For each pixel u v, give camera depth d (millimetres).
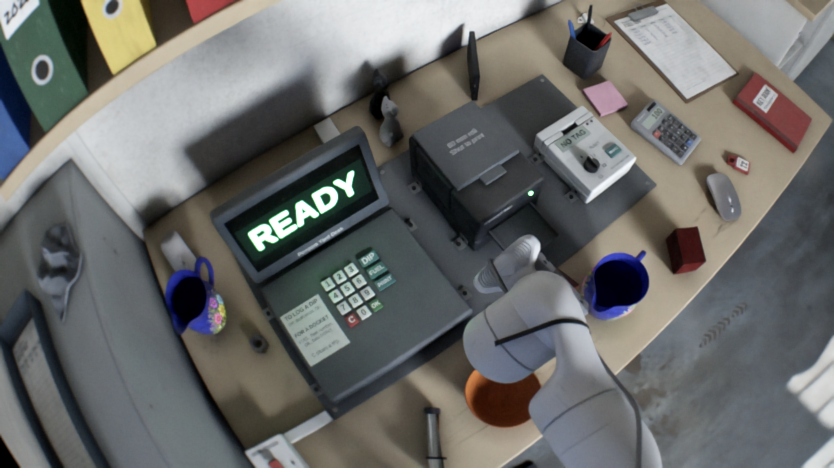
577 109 1046
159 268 708
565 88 1150
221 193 842
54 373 245
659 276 907
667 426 1352
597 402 316
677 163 1071
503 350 368
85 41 301
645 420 1361
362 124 1002
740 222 1006
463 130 867
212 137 785
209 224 796
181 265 713
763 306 1662
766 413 1391
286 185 692
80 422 233
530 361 371
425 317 758
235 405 603
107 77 293
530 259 560
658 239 955
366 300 755
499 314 384
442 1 1018
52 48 215
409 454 636
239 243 663
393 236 833
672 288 895
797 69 2065
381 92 973
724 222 1001
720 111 1192
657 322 849
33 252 368
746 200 1043
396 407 684
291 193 704
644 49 1269
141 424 319
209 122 758
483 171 825
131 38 294
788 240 1856
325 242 833
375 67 1013
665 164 1067
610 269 856
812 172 2100
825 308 1677
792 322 1629
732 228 995
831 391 1445
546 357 376
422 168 868
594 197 980
